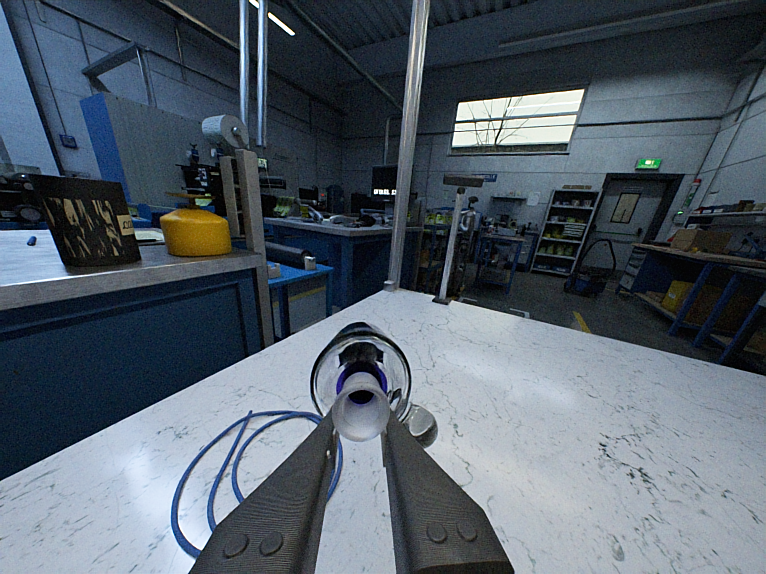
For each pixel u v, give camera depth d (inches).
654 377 21.40
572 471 12.50
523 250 204.60
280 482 2.66
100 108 80.38
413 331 25.77
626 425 15.79
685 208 165.93
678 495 11.78
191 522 9.24
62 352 17.85
